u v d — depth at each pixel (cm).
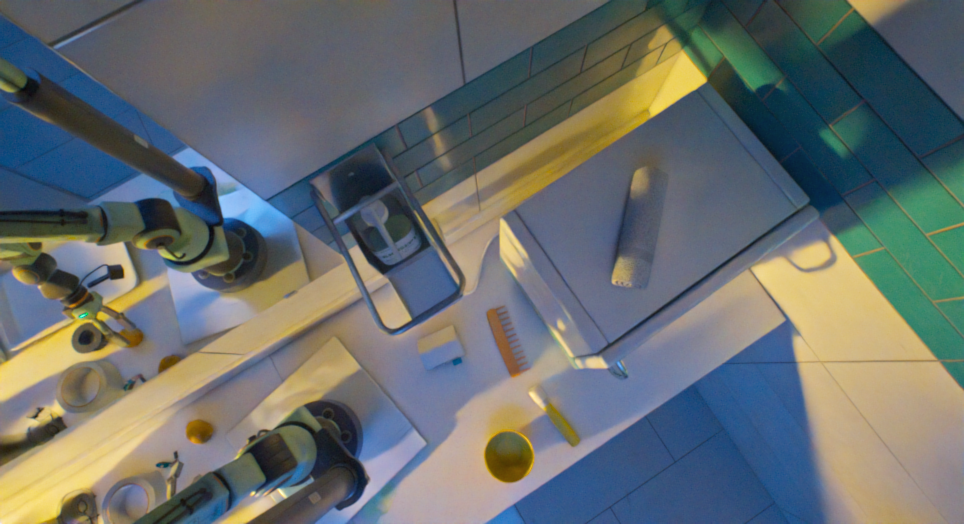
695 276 82.3
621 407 111.3
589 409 111.5
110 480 111.7
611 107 103.1
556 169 117.0
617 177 86.6
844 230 85.1
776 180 85.5
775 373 133.3
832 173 80.9
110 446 109.6
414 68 54.9
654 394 111.7
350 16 43.4
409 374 114.6
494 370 114.1
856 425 113.1
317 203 64.0
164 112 41.2
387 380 114.5
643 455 192.5
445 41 53.8
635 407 111.2
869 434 110.6
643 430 194.5
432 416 112.3
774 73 80.5
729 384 165.1
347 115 55.5
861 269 86.7
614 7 67.8
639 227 79.1
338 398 112.9
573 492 190.4
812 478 147.8
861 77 68.1
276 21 39.6
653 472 191.0
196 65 39.0
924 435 95.5
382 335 116.8
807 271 99.3
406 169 75.3
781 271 106.9
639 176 82.2
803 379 122.4
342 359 114.8
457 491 108.6
